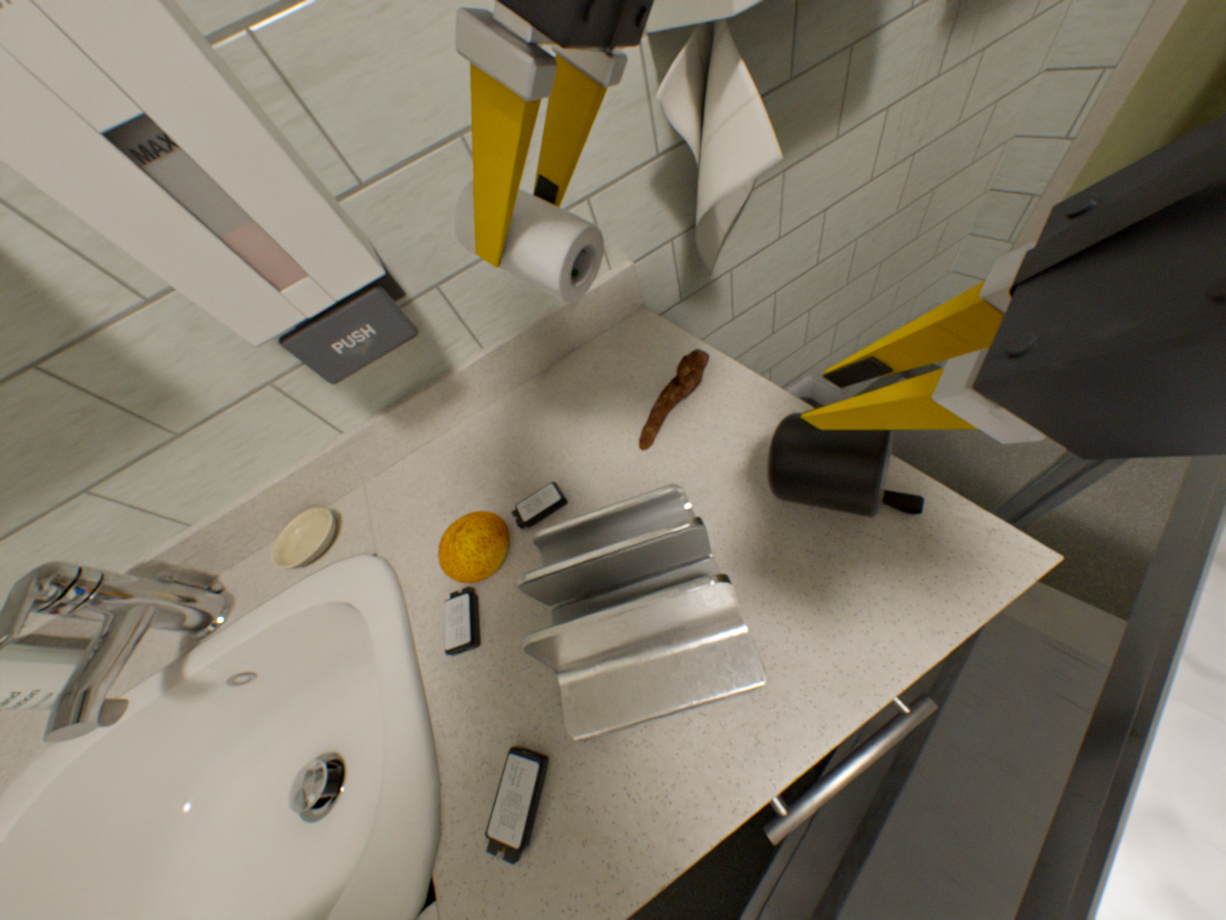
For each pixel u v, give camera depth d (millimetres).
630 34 156
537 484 413
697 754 244
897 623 253
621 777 248
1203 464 284
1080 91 660
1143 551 860
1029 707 606
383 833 258
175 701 399
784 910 623
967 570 258
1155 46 640
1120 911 171
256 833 413
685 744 248
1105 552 879
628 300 524
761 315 714
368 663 480
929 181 711
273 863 392
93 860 378
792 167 539
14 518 355
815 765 815
